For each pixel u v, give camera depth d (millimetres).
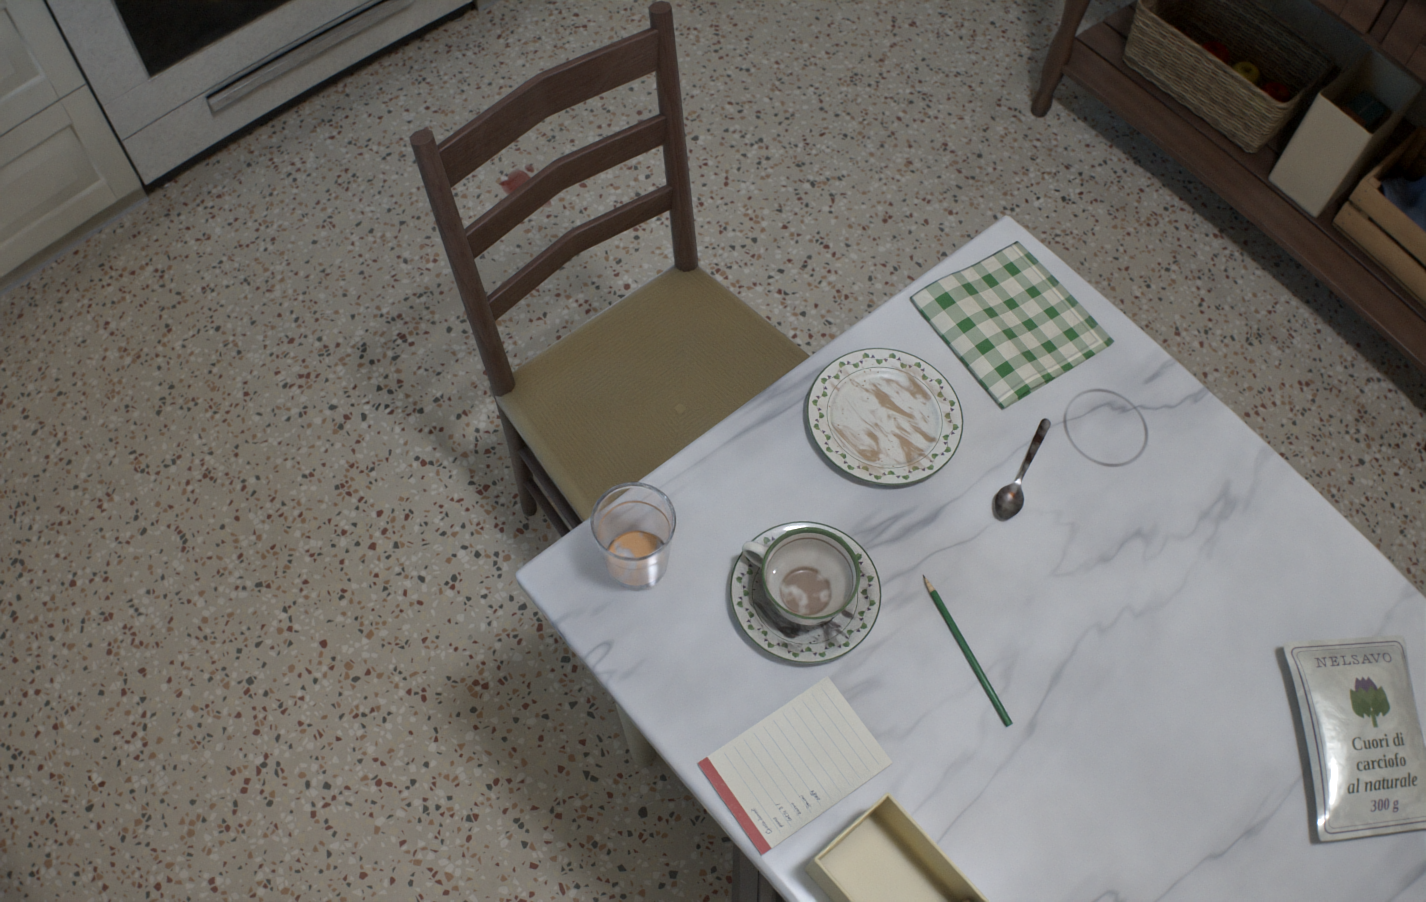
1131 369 1182
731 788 960
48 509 1906
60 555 1865
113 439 1978
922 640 1034
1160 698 1010
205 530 1897
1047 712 1003
